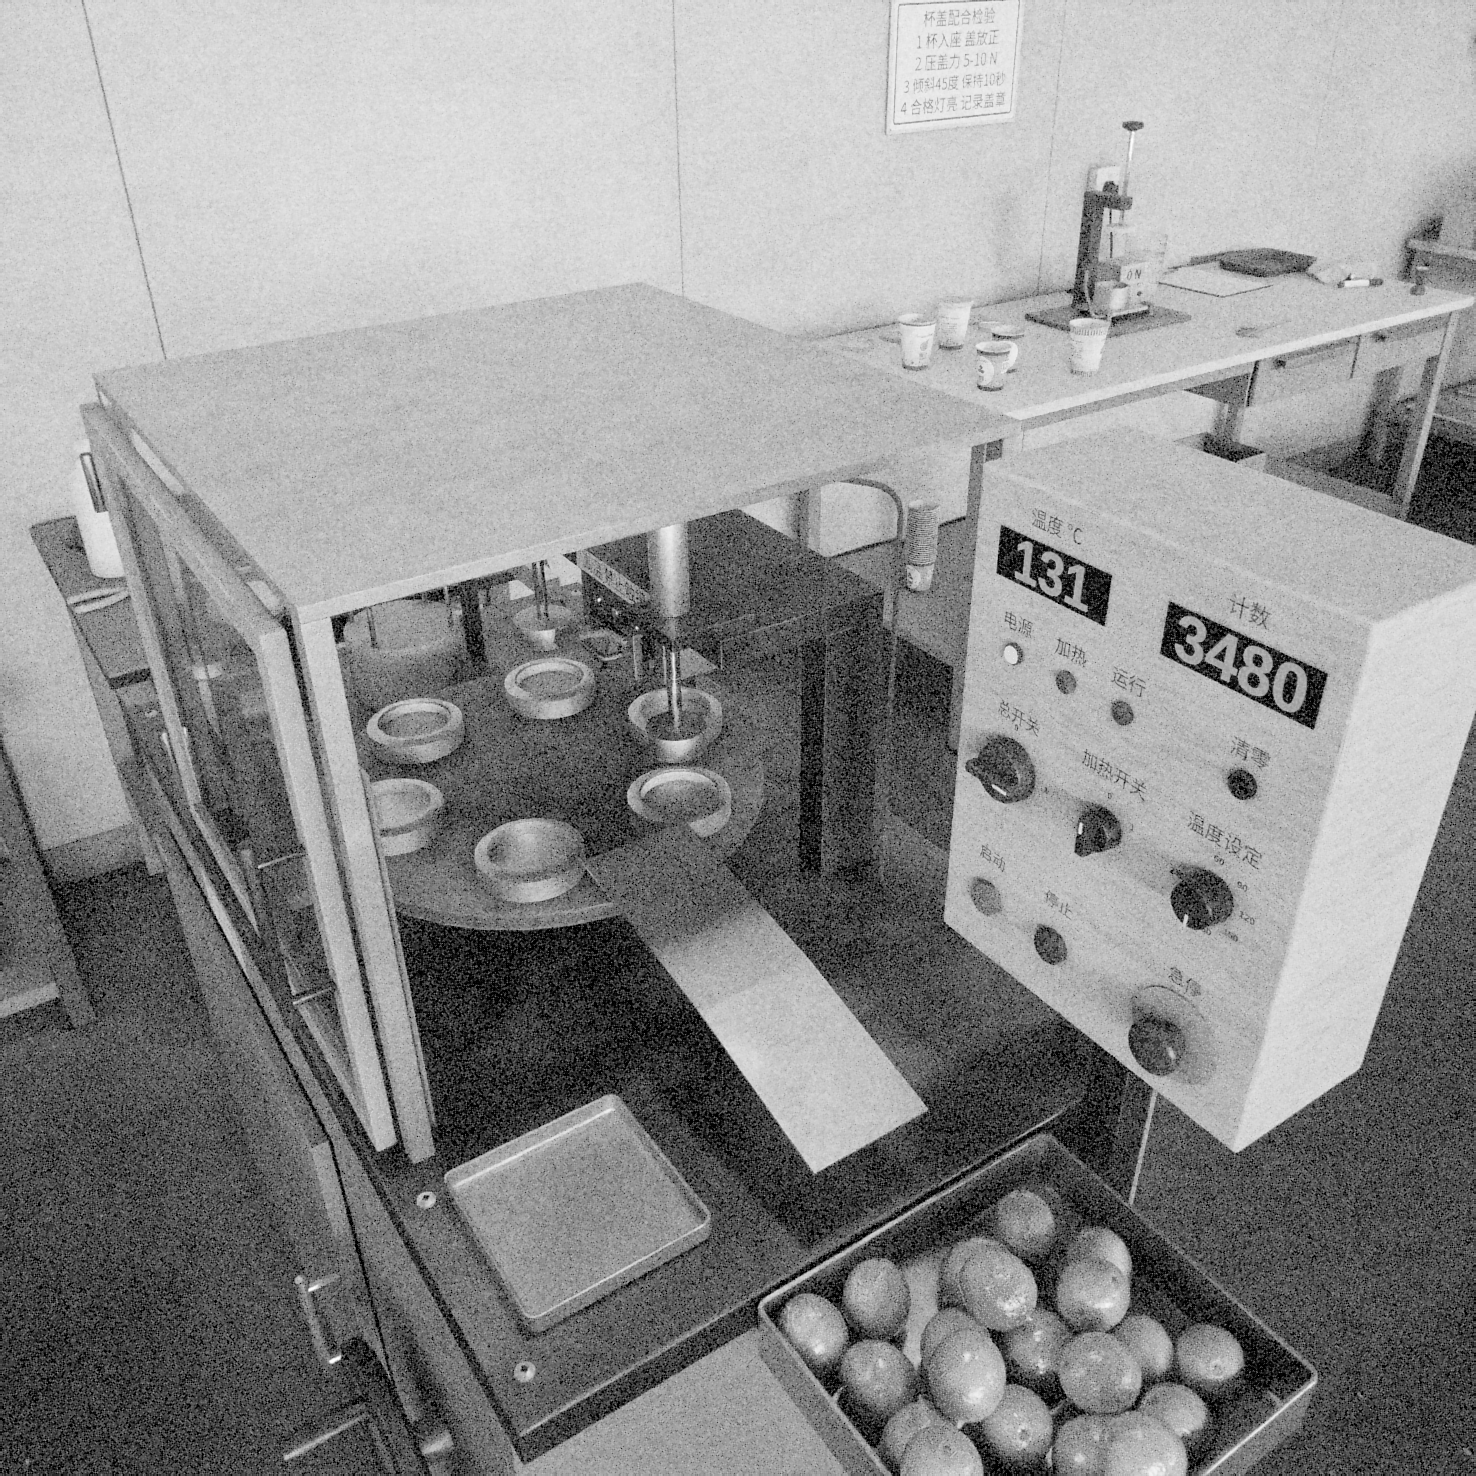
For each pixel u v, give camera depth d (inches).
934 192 130.47
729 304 122.99
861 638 50.93
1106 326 116.58
